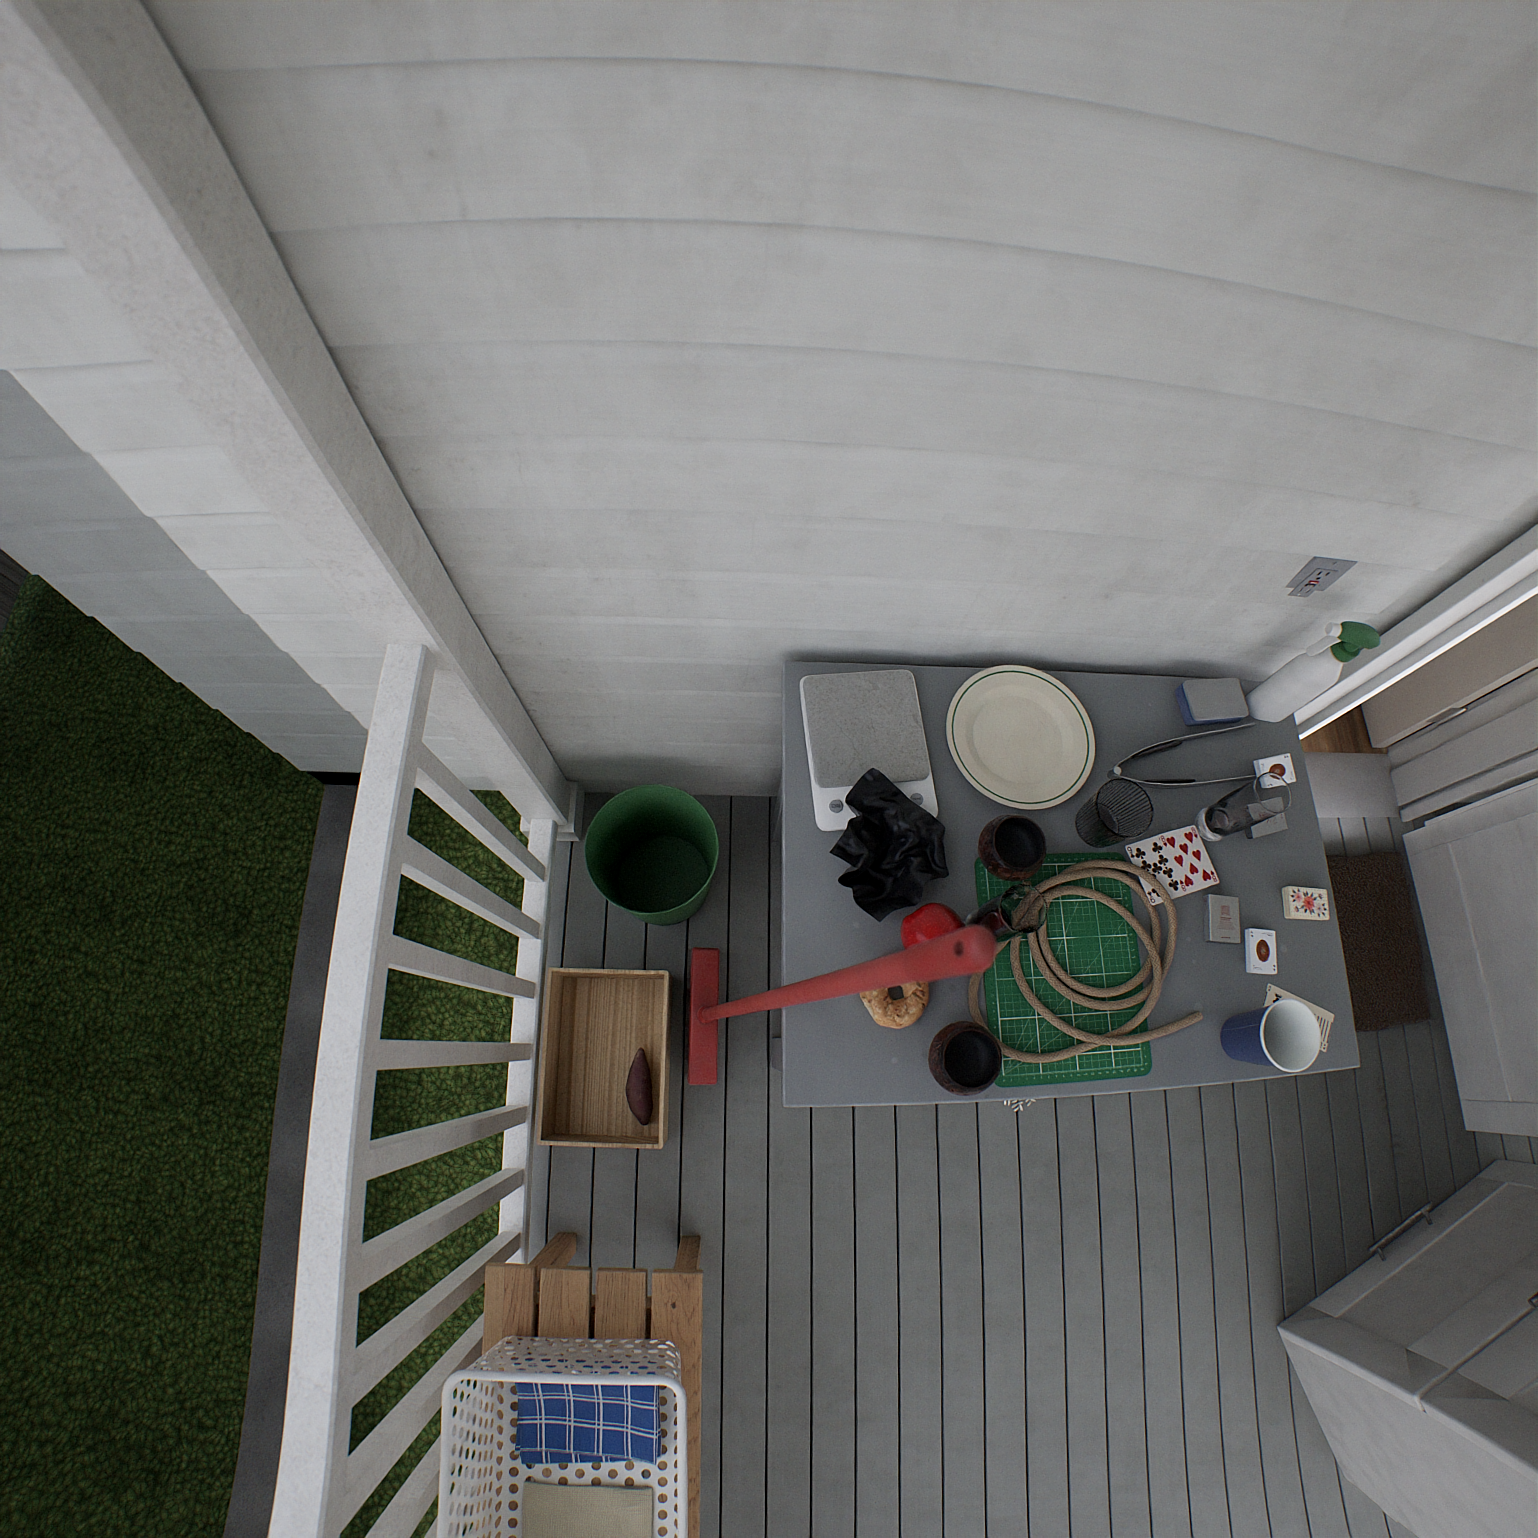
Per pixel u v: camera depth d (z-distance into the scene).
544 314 0.592
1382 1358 1.188
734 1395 1.356
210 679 1.206
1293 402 0.654
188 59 0.385
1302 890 1.031
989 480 0.789
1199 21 0.375
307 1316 0.642
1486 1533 1.034
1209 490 0.788
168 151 0.379
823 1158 1.537
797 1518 1.272
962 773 1.058
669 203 0.504
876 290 0.577
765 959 1.680
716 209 0.509
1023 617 1.046
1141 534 0.861
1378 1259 1.465
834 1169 1.530
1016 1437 1.344
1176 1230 1.509
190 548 0.867
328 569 0.754
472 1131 1.099
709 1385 1.360
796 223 0.520
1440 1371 1.103
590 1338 1.028
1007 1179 1.538
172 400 0.645
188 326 0.464
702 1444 1.316
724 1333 1.400
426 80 0.414
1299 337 0.587
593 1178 1.505
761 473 0.784
